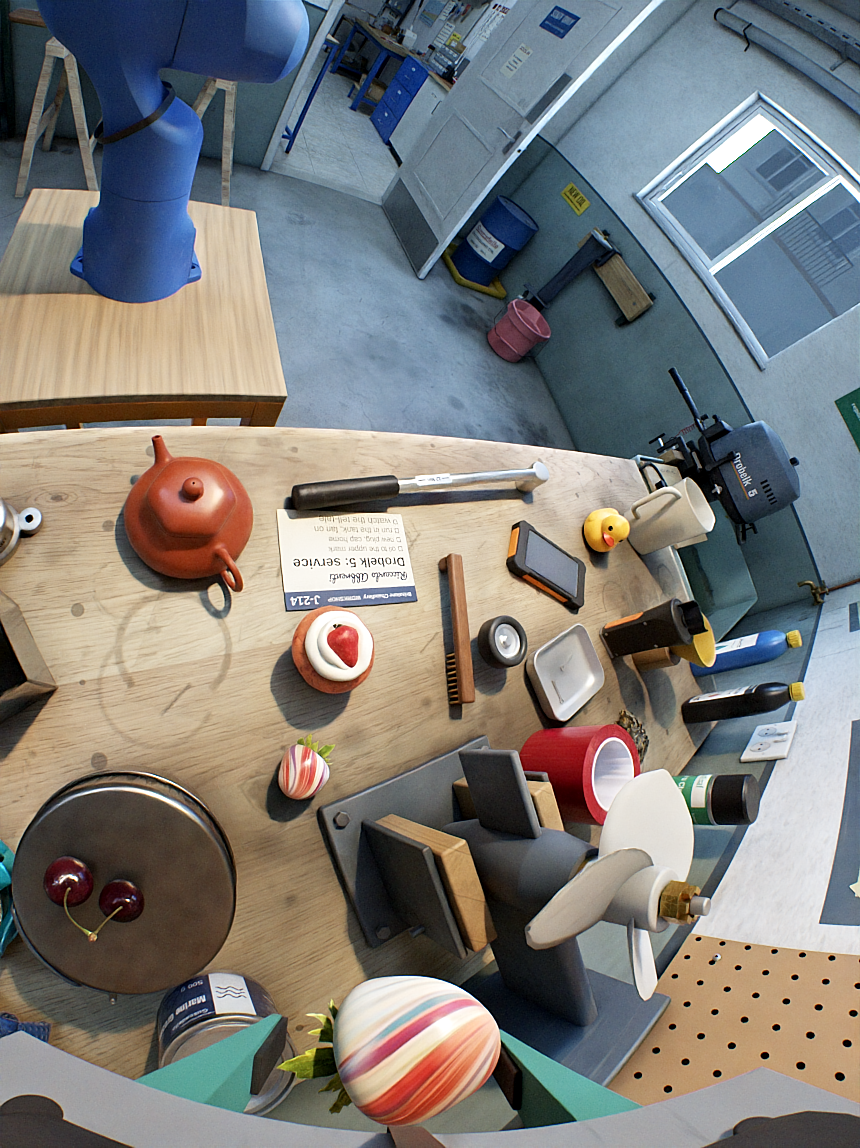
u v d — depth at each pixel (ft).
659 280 6.469
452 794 1.277
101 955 0.444
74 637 0.867
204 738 0.978
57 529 0.912
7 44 2.098
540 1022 0.742
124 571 0.997
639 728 1.933
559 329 8.484
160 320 1.410
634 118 5.753
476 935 0.762
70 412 1.191
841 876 0.835
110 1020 0.529
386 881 1.016
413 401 6.275
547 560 1.928
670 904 0.538
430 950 1.054
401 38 9.323
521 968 0.856
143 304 1.382
